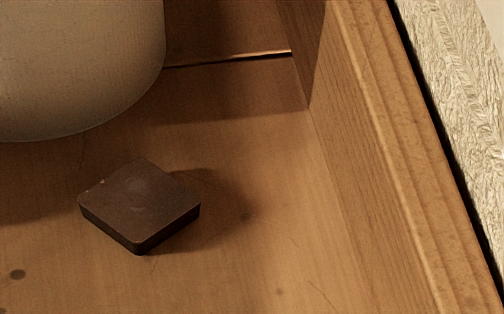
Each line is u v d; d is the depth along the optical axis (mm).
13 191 462
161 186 447
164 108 486
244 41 507
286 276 444
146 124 482
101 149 474
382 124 378
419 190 364
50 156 472
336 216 459
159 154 474
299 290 440
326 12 418
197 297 438
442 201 362
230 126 482
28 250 448
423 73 395
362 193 414
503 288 353
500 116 328
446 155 386
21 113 454
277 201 462
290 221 457
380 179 383
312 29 448
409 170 369
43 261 445
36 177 466
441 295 344
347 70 402
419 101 384
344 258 449
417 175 368
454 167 380
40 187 463
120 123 482
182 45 505
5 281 440
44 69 429
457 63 364
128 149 475
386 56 394
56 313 433
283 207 461
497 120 331
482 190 355
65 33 413
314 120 479
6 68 423
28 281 440
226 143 477
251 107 488
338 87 421
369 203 406
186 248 450
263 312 435
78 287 439
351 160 422
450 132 377
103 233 452
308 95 482
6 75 428
